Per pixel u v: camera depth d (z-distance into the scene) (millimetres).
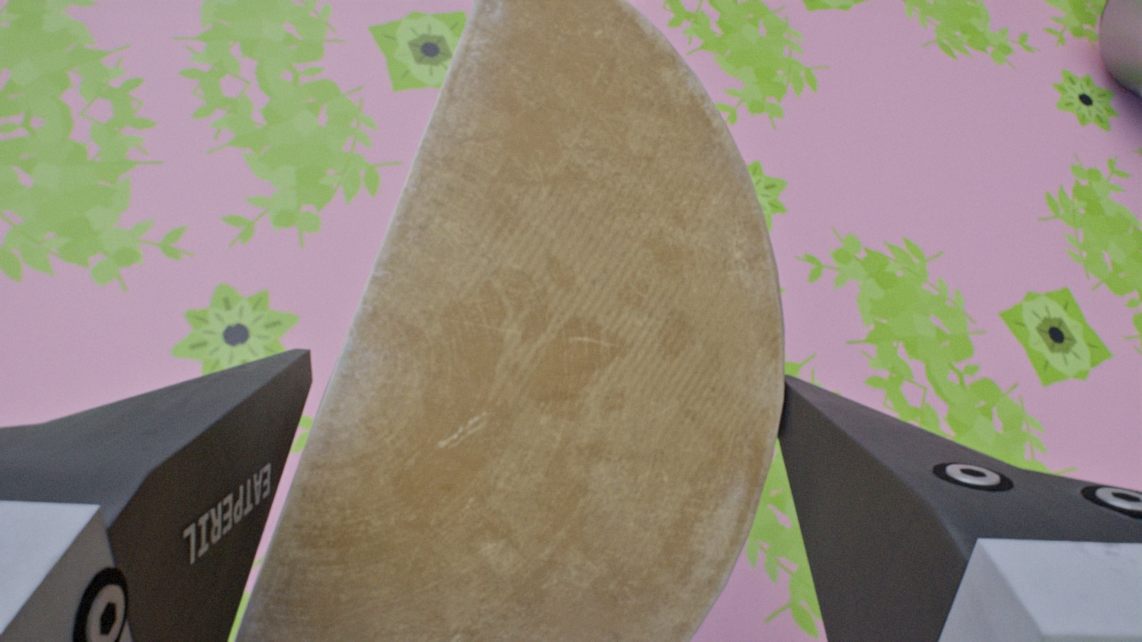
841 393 233
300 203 223
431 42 255
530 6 112
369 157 233
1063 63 312
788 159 264
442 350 111
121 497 71
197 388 102
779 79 278
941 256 261
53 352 194
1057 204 281
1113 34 292
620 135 116
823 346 238
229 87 234
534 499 116
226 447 93
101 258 206
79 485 72
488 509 115
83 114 221
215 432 90
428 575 113
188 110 228
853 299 247
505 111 112
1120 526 79
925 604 80
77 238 207
